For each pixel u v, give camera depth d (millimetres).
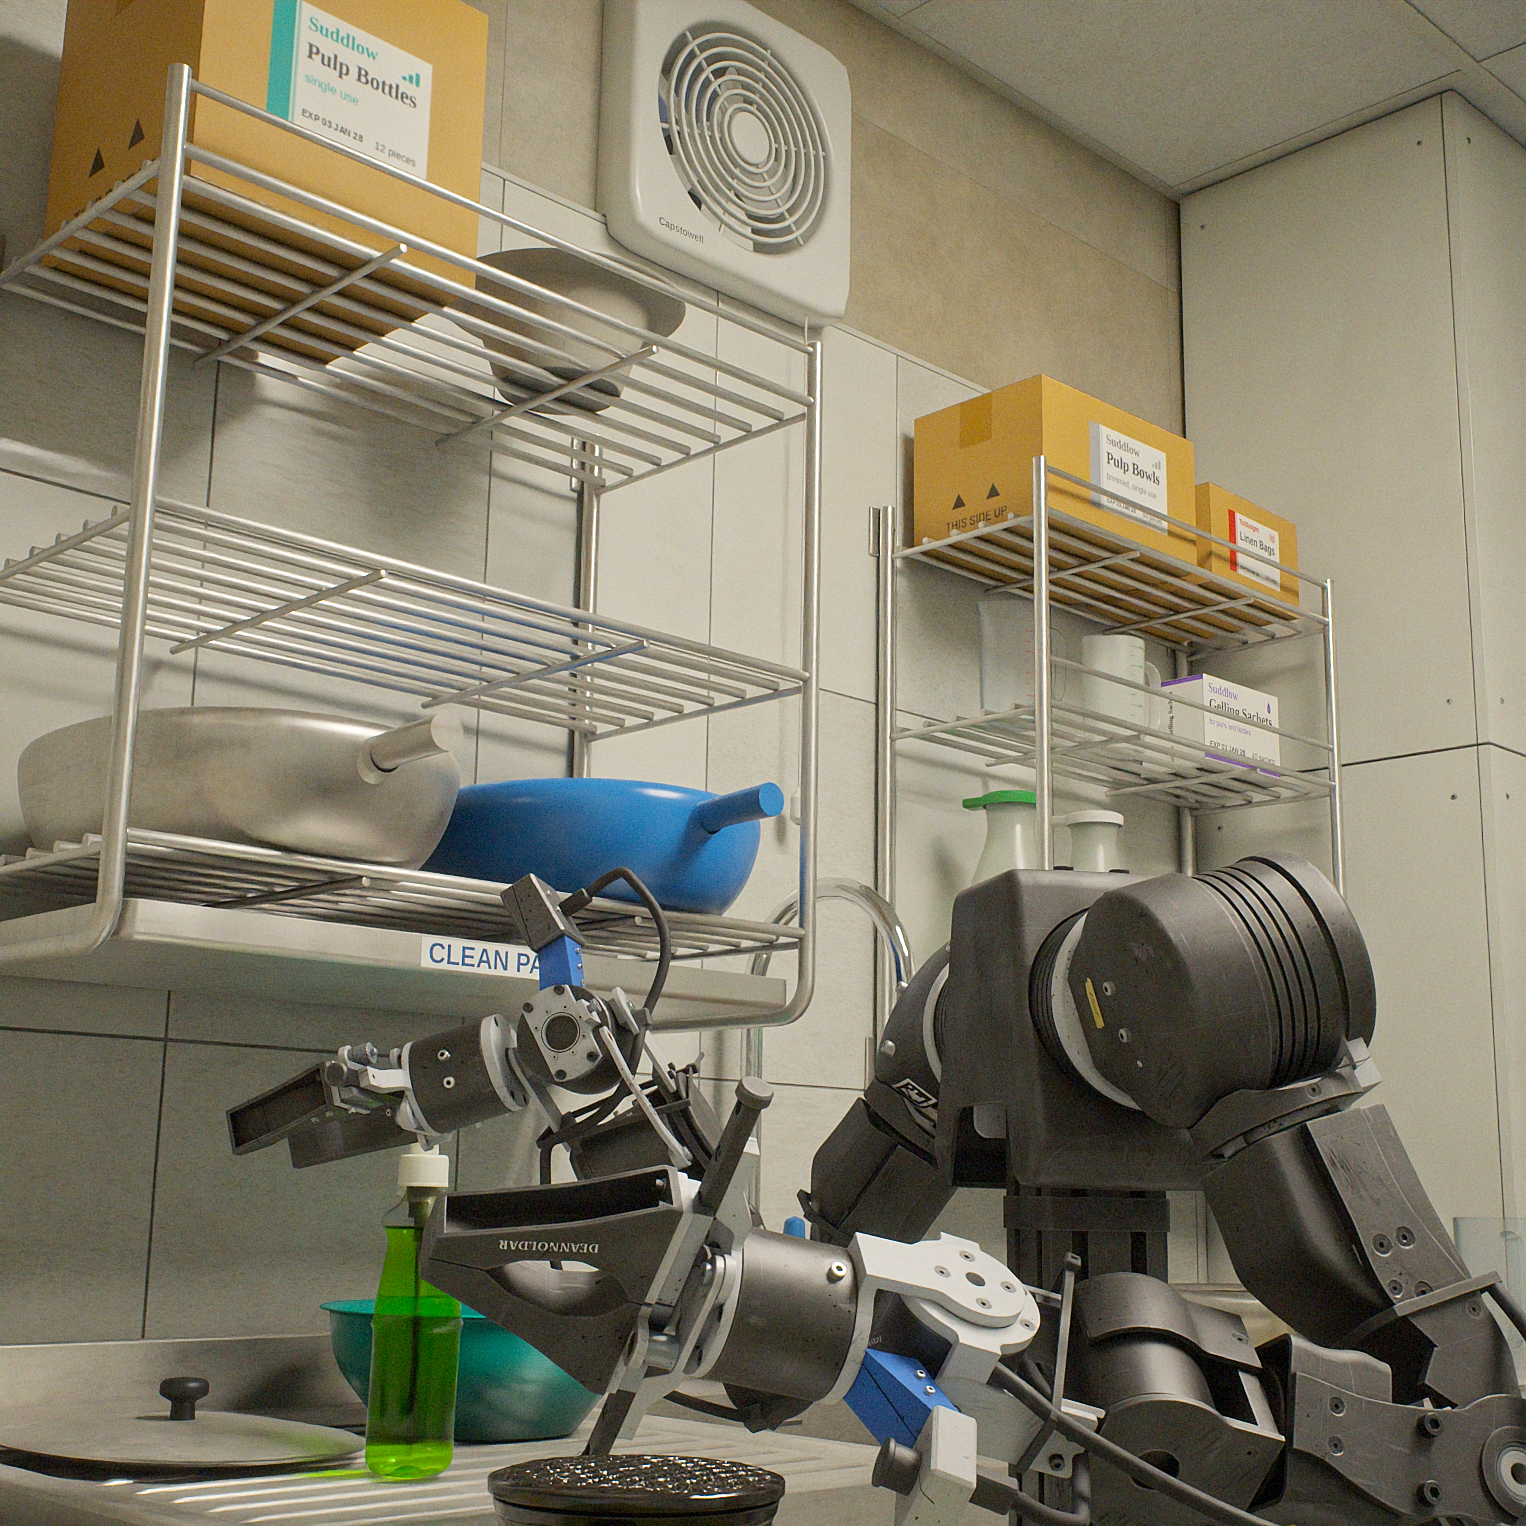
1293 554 2624
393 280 1602
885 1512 1318
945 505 2349
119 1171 1609
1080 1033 896
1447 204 2634
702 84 2366
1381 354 2667
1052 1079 924
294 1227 1712
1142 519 2367
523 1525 556
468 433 1879
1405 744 2553
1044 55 2598
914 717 2376
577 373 1777
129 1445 1311
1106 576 2426
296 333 1691
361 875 1416
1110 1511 730
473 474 1957
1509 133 2767
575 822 1554
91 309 1654
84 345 1684
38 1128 1567
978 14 2511
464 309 1836
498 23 2072
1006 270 2644
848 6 2484
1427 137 2667
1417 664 2558
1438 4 2474
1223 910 820
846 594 2320
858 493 2358
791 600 2253
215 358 1720
